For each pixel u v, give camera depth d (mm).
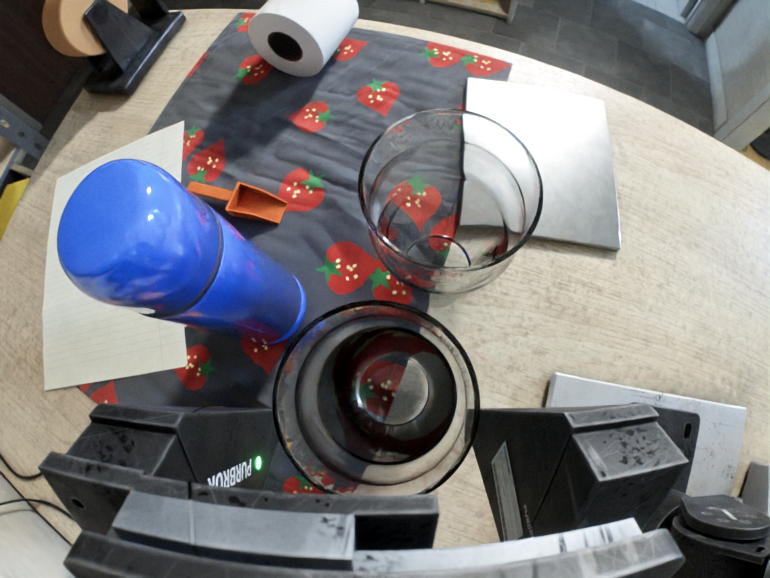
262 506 53
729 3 1127
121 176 123
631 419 73
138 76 385
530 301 299
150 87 393
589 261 301
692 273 290
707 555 120
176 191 136
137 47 379
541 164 315
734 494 241
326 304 311
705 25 1322
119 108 392
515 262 306
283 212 330
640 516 68
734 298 280
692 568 124
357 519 54
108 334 323
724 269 287
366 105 351
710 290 284
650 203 307
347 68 364
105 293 123
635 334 284
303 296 303
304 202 333
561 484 75
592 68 1374
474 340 296
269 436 142
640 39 1402
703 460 242
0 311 348
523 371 288
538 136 321
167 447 67
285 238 327
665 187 309
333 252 320
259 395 300
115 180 123
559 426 78
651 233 301
